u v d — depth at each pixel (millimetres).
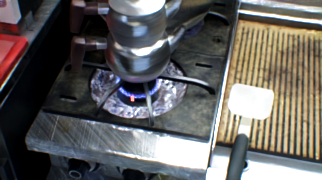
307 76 1227
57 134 1079
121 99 1202
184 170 1029
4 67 1254
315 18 1342
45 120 1108
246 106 1129
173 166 1030
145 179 1164
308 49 1304
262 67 1243
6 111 1272
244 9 1369
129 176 1134
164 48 1096
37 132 1082
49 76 1526
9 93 1273
